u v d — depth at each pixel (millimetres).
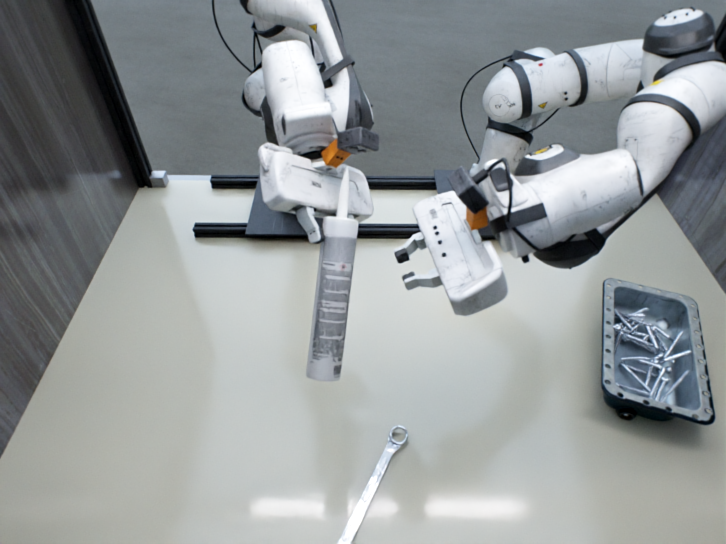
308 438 913
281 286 1175
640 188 585
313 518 817
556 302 1147
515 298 1154
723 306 1142
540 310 1130
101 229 1227
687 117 703
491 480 862
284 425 930
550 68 1002
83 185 1145
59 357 1031
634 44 923
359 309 1127
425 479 862
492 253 584
